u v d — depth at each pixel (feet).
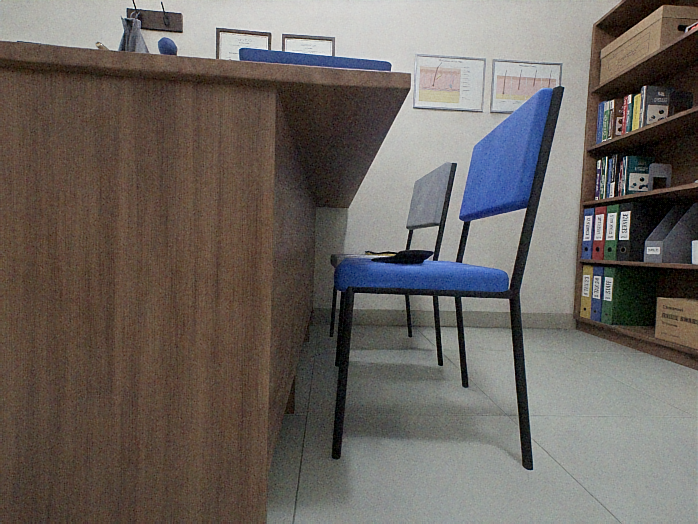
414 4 6.427
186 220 1.571
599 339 6.122
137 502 1.611
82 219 1.540
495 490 2.172
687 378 4.332
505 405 3.365
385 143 6.500
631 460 2.556
